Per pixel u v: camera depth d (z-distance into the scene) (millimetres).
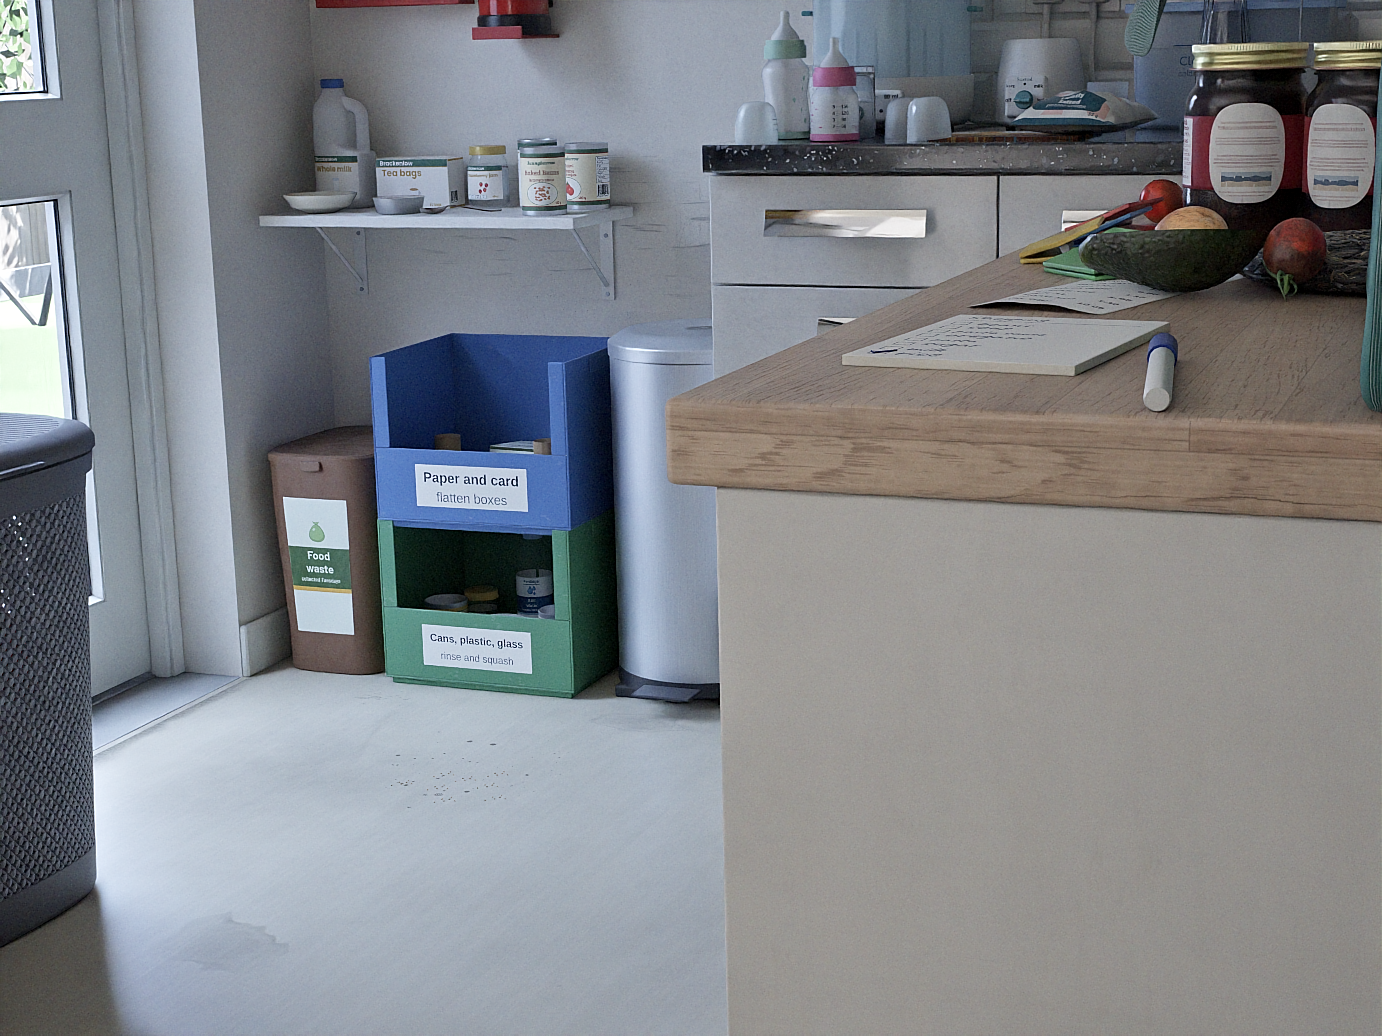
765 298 3048
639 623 3535
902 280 2972
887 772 883
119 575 3688
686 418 878
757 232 3032
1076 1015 876
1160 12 906
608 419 3650
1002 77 3238
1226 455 803
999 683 858
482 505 3572
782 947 917
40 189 3439
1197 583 821
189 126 3577
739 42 3585
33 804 2665
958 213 2924
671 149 3666
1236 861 839
